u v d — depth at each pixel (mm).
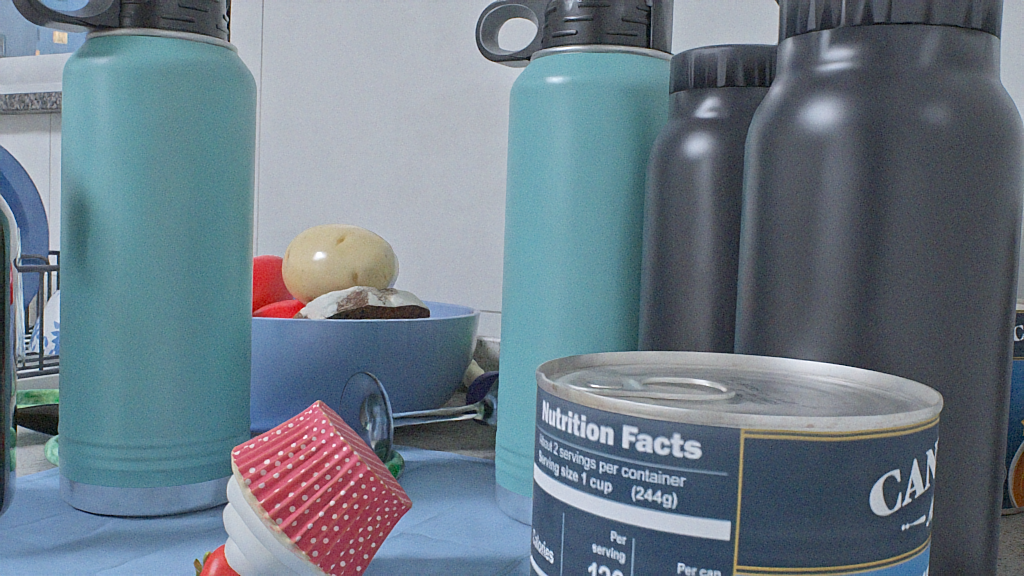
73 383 451
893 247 240
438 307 769
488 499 506
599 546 187
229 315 468
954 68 245
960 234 240
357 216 889
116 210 438
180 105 441
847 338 245
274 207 931
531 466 456
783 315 257
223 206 460
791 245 254
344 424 385
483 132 828
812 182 249
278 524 336
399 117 865
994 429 250
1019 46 647
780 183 257
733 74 361
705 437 175
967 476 246
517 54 492
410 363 607
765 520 174
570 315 444
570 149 440
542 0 482
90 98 438
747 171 276
